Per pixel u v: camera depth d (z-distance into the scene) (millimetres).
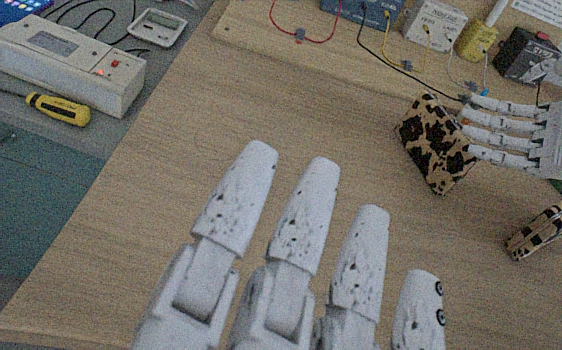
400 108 565
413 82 632
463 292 305
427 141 443
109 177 292
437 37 780
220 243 67
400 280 299
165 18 681
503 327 289
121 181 293
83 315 204
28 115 401
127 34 620
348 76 577
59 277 215
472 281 319
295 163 393
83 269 223
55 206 539
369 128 495
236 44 559
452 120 426
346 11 763
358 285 74
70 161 474
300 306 67
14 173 503
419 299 78
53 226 573
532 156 295
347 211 355
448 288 305
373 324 71
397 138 495
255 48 561
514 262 354
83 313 205
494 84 745
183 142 362
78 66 434
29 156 479
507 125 334
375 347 68
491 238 376
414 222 367
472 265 335
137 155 325
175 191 307
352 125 489
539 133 303
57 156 472
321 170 94
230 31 570
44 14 575
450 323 276
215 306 59
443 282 309
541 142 297
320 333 69
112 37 601
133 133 345
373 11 760
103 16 641
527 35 771
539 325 302
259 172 84
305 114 476
